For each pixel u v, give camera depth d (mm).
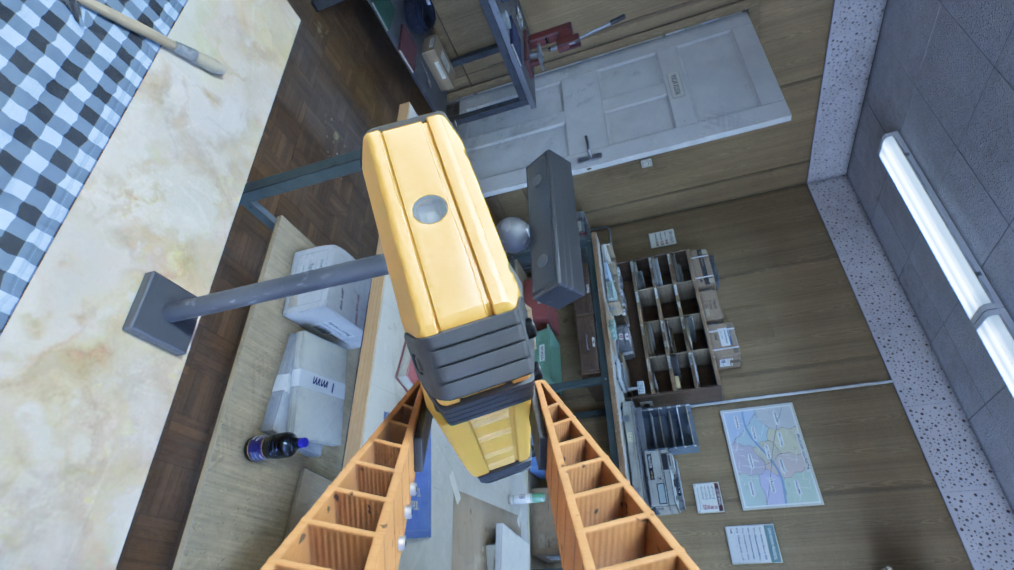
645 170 4294
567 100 3330
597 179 4373
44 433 397
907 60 3056
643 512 95
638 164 4238
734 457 3534
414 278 114
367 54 2911
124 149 503
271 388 1460
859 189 4132
